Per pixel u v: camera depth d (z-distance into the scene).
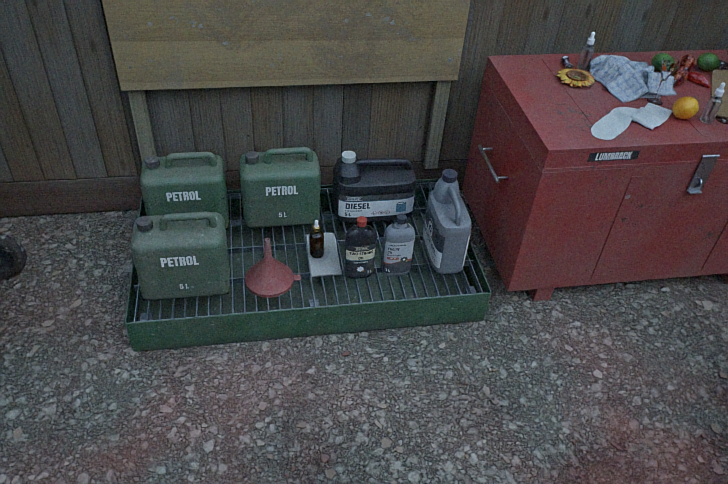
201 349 2.004
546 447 1.816
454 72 2.230
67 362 1.942
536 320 2.162
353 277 2.075
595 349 2.083
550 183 1.862
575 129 1.865
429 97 2.342
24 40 1.980
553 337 2.112
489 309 2.189
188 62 2.057
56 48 2.012
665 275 2.224
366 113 2.338
